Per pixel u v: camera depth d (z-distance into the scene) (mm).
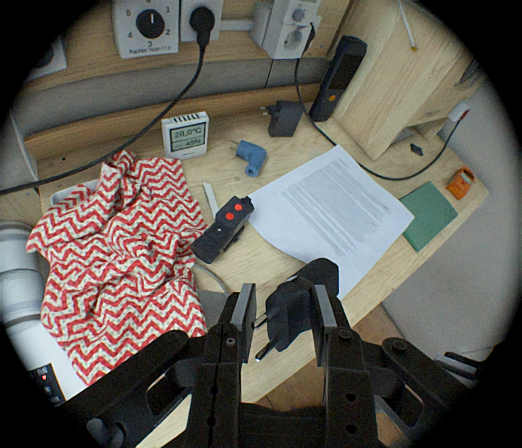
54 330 260
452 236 892
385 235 492
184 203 391
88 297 289
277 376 318
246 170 474
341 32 530
